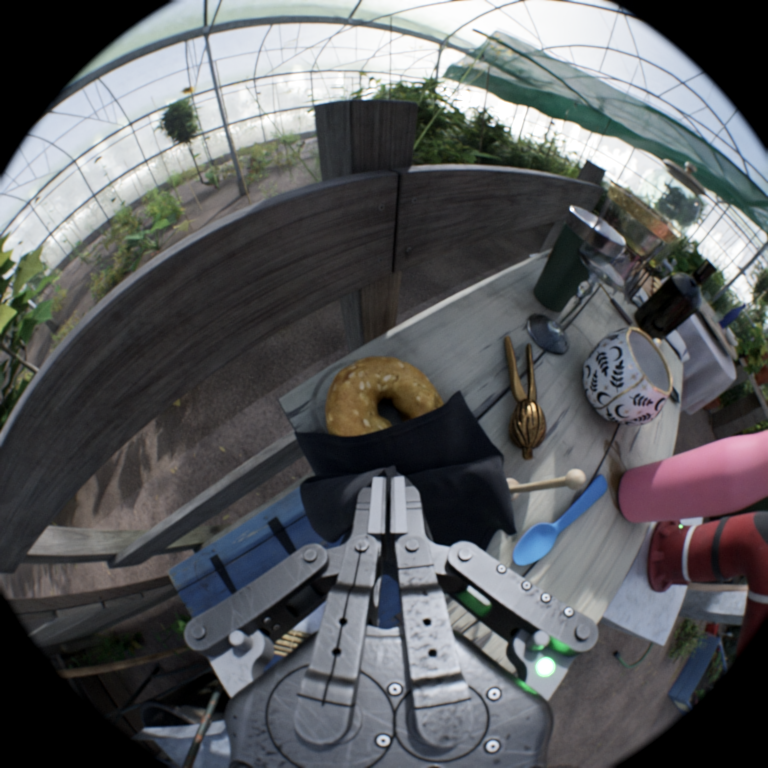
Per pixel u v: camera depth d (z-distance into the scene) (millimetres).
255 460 410
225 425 1066
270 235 138
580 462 211
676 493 112
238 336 185
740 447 58
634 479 173
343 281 222
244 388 1169
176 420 1049
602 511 185
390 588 461
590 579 150
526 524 184
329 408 182
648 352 203
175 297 118
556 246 246
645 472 163
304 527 519
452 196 208
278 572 60
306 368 1242
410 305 1485
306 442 201
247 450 1021
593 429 230
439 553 74
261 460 412
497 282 332
